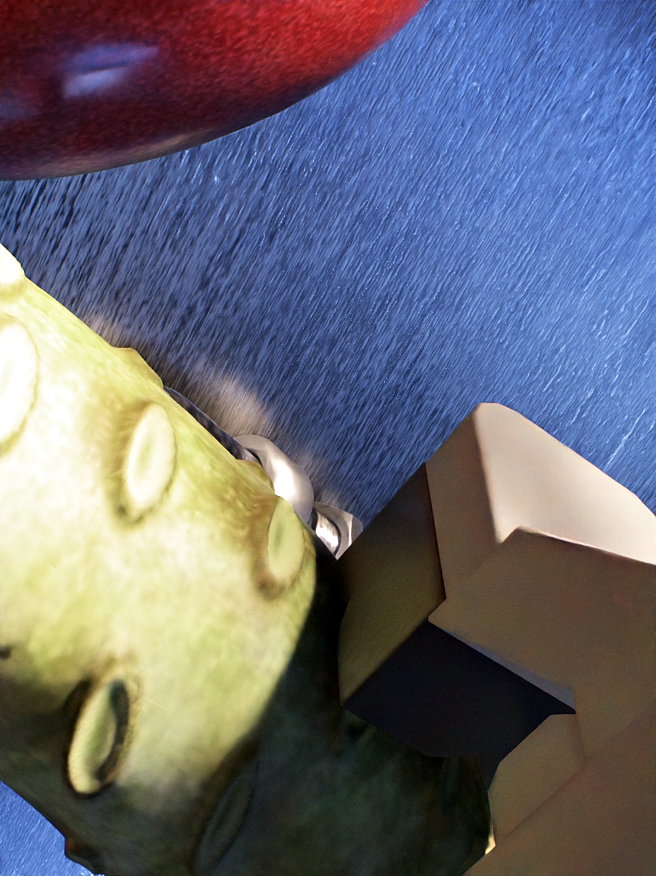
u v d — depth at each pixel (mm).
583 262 274
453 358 278
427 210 249
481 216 255
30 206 216
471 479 98
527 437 105
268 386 263
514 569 88
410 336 269
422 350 273
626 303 287
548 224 263
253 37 145
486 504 95
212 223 233
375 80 226
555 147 251
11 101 141
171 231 230
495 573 89
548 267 271
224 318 248
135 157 159
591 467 109
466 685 97
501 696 98
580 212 264
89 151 153
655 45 244
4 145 148
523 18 229
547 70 238
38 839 330
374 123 232
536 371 290
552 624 81
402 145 237
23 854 332
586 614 78
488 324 275
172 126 153
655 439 321
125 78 143
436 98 233
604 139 254
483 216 255
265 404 266
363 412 278
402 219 248
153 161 220
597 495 106
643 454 323
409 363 274
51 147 150
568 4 230
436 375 279
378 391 275
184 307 242
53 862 339
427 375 278
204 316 245
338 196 239
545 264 270
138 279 234
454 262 260
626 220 270
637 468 326
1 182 211
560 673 77
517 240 263
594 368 296
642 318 292
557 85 241
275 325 253
